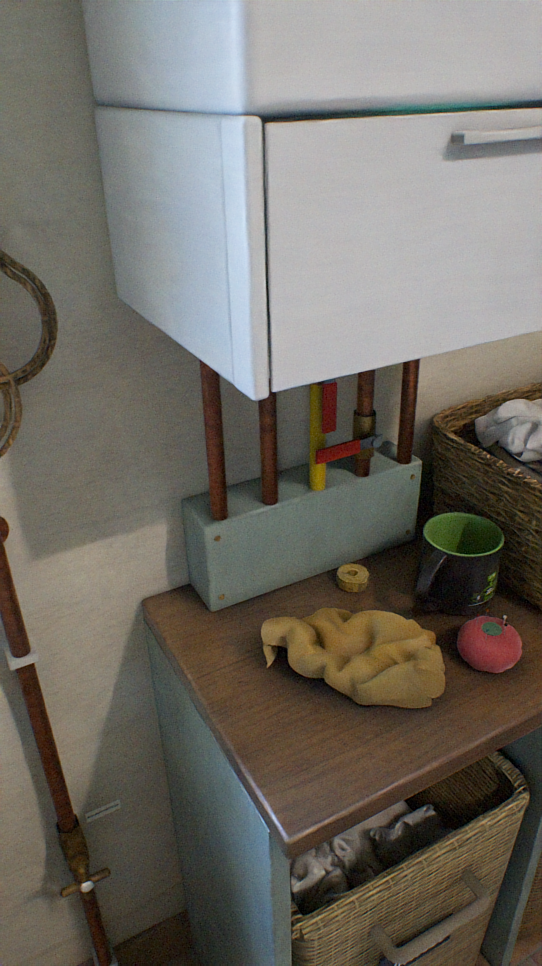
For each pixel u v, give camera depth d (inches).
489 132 18.00
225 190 17.04
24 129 23.93
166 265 21.92
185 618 33.49
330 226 17.62
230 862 32.11
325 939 31.52
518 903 40.65
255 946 32.07
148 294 24.18
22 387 27.72
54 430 29.11
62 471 30.07
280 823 24.23
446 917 36.92
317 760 26.41
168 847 44.64
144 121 20.49
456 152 18.42
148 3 18.17
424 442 39.75
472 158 18.74
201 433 32.54
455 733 27.32
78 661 34.86
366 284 18.88
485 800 39.05
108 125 23.39
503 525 33.32
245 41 14.86
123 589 34.26
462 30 17.00
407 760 26.31
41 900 41.16
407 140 17.59
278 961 29.84
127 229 24.40
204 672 30.44
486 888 38.27
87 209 26.01
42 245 25.81
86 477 30.73
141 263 24.00
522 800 35.24
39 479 29.73
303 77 15.69
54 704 35.31
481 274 20.64
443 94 17.56
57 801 36.03
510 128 18.65
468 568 31.50
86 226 26.25
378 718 28.05
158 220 21.54
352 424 36.64
